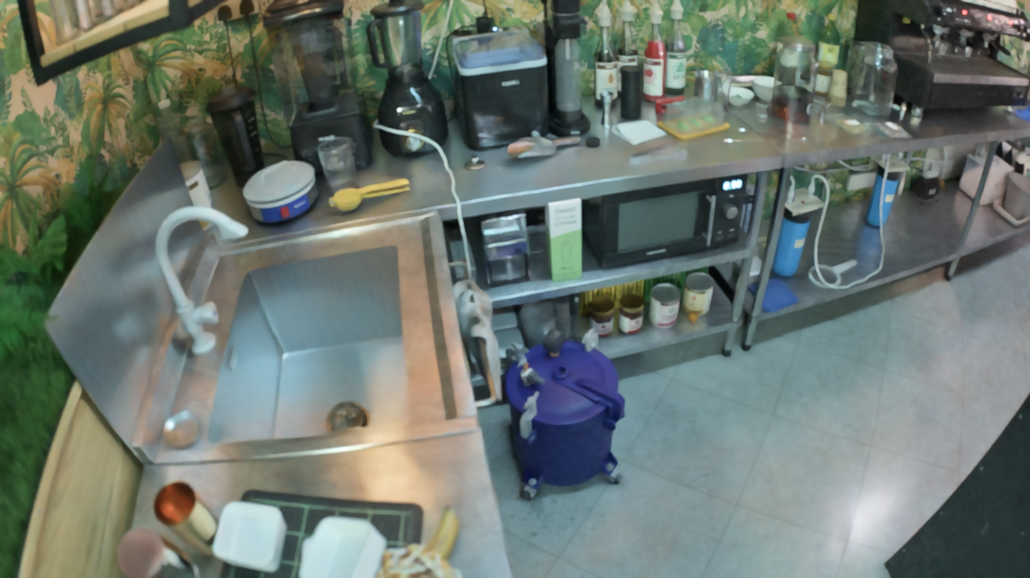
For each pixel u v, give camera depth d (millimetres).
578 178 1466
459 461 791
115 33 605
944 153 2562
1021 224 2248
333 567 589
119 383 746
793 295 1980
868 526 1348
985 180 1902
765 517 1459
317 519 698
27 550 376
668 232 1671
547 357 1569
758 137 1637
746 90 1875
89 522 551
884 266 2095
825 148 1570
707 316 1955
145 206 957
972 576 839
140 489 705
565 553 1441
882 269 2080
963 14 1578
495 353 1188
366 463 788
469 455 800
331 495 737
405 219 1353
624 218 1606
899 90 1816
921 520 1307
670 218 1643
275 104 1732
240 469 765
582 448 1473
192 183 1296
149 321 906
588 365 1534
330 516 703
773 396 1849
